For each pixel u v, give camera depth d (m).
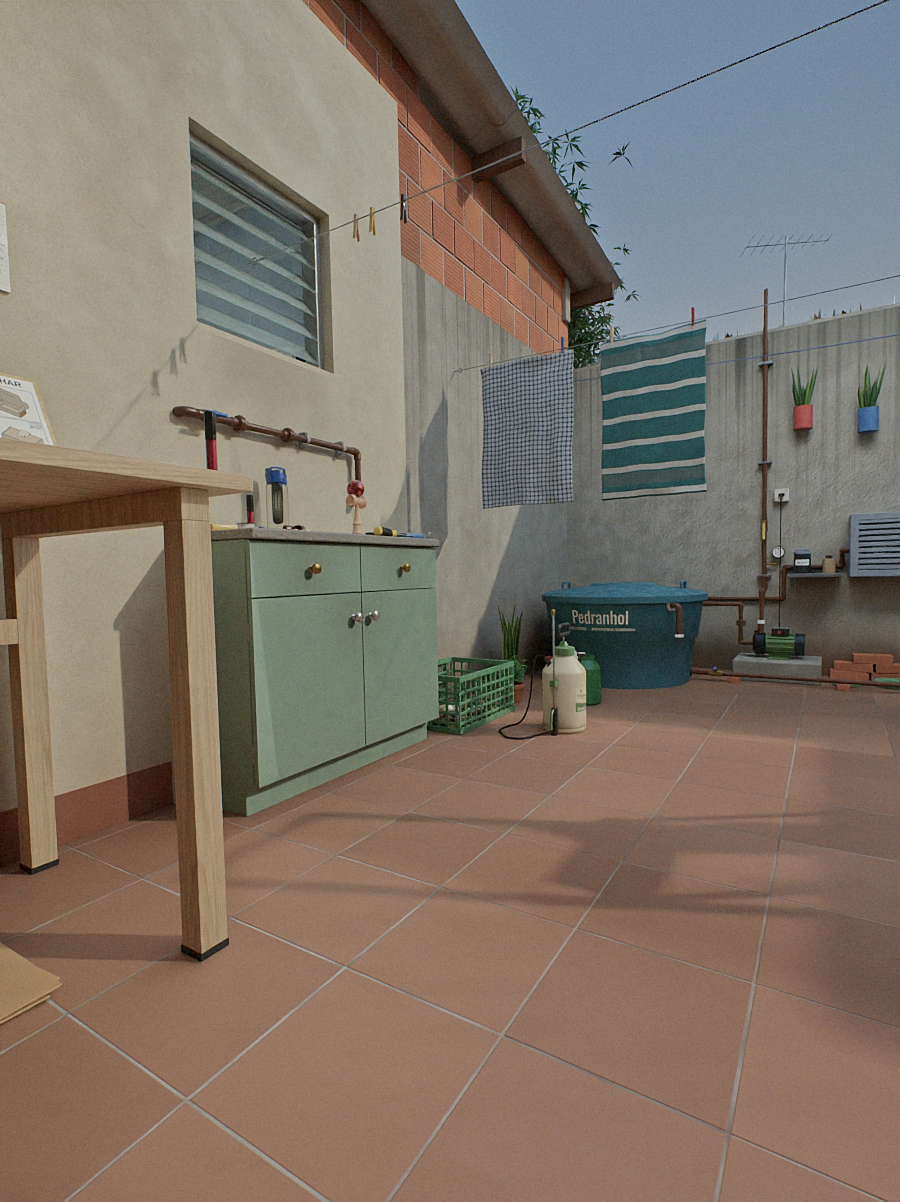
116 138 1.620
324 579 1.845
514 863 1.379
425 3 2.470
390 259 2.634
